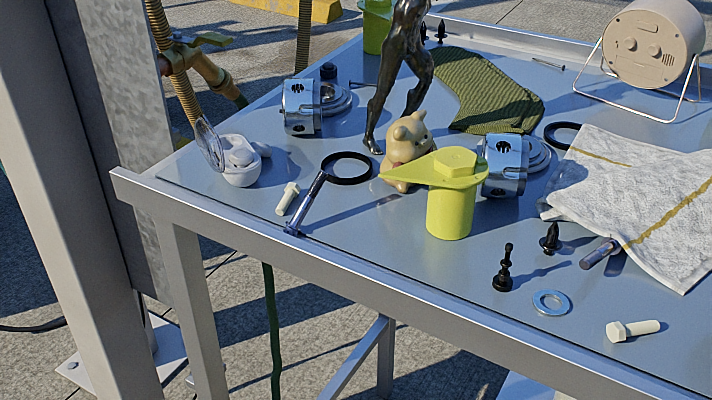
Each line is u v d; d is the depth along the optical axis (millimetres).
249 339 1663
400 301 488
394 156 596
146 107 730
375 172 650
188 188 631
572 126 716
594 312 490
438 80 824
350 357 1267
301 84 687
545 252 545
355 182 631
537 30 3391
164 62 789
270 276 1167
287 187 610
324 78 828
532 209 597
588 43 865
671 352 459
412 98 663
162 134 741
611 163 652
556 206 569
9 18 695
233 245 571
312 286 1822
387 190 624
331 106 746
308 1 2003
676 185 580
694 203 571
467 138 704
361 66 861
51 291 1816
